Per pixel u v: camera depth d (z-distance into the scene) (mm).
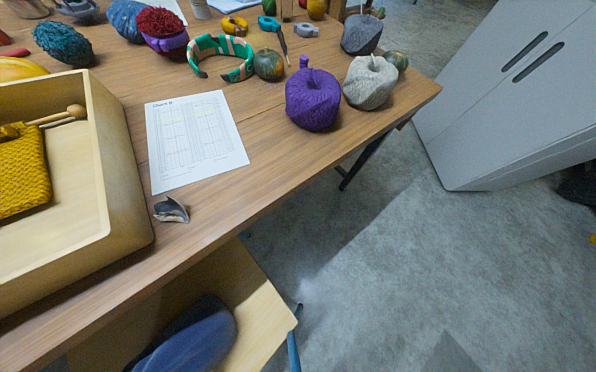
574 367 783
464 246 1007
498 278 939
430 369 729
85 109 280
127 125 297
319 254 904
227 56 430
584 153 758
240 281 441
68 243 199
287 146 311
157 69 377
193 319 327
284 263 867
